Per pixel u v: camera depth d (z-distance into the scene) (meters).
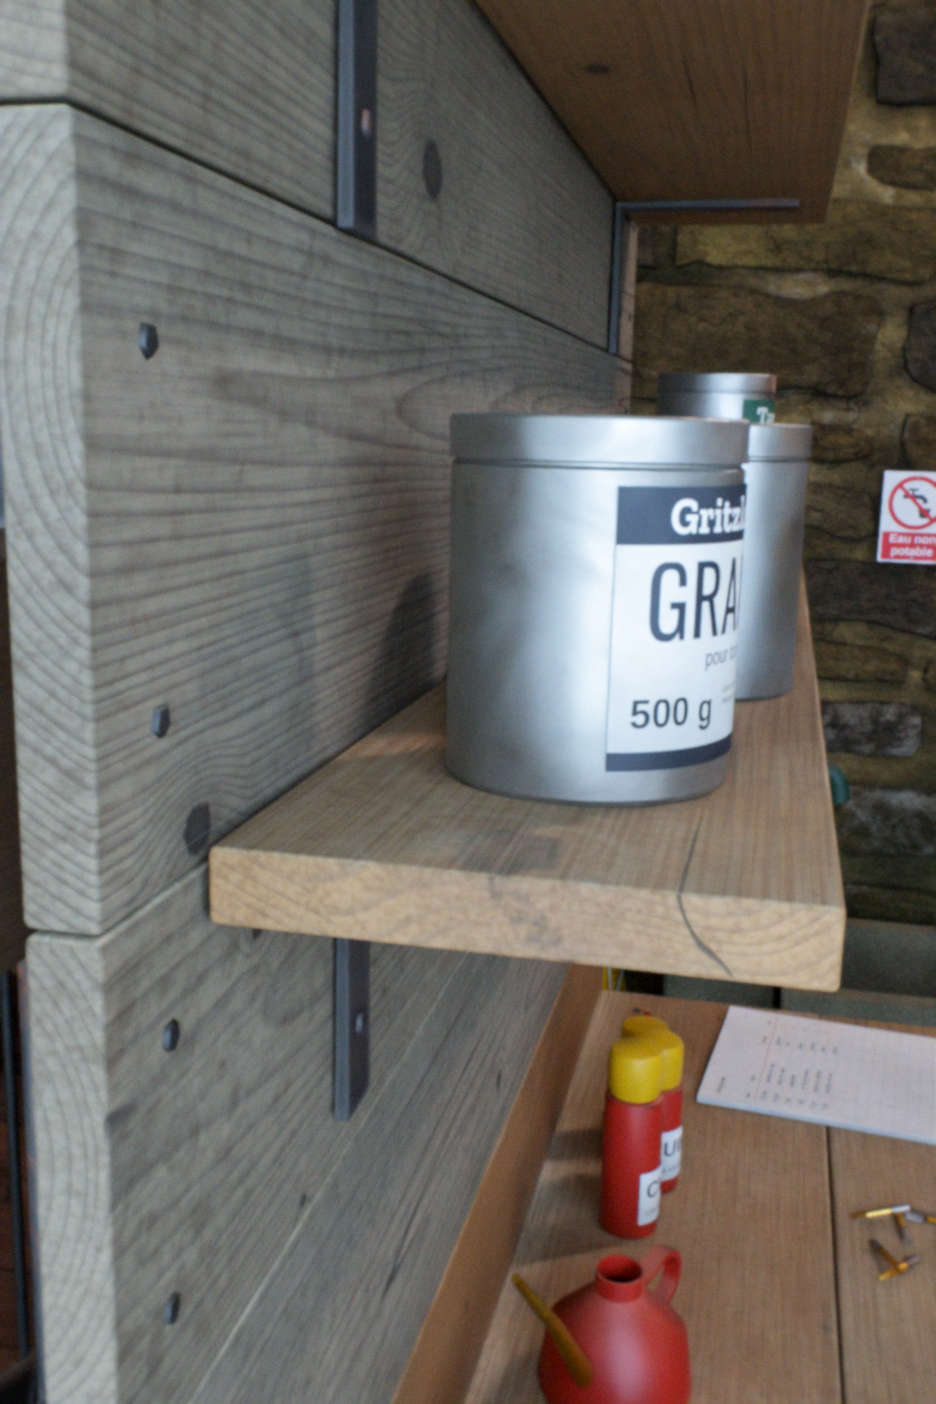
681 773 0.392
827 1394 0.781
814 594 2.786
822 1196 0.984
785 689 0.559
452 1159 0.687
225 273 0.338
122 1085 0.313
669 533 0.373
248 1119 0.395
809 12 0.555
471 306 0.598
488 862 0.336
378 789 0.401
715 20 0.569
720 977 0.320
